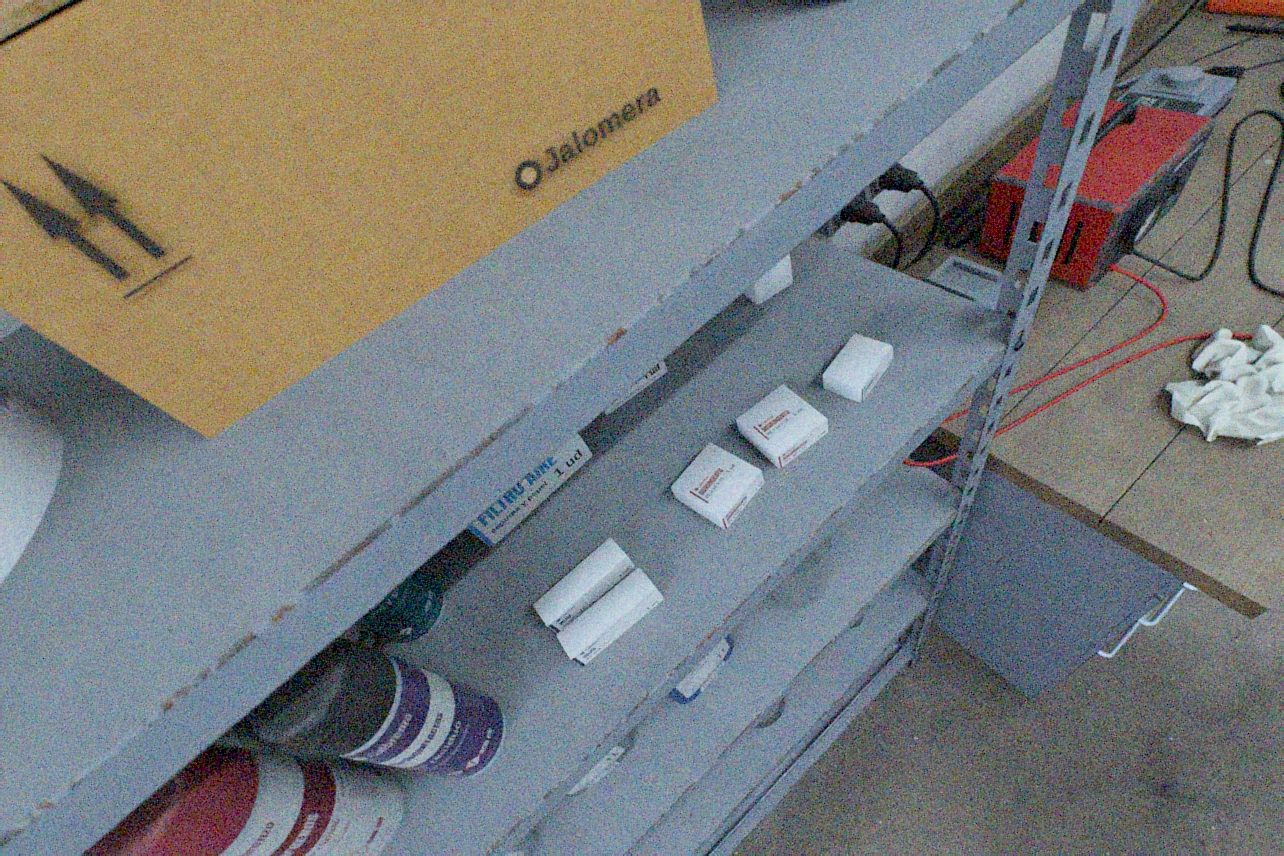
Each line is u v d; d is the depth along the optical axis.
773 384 0.596
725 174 0.266
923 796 1.372
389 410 0.243
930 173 1.069
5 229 0.192
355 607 0.221
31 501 0.272
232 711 0.211
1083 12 0.361
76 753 0.193
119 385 0.323
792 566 0.508
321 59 0.208
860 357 0.556
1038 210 0.468
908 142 0.278
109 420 0.305
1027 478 0.818
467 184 0.261
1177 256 0.931
